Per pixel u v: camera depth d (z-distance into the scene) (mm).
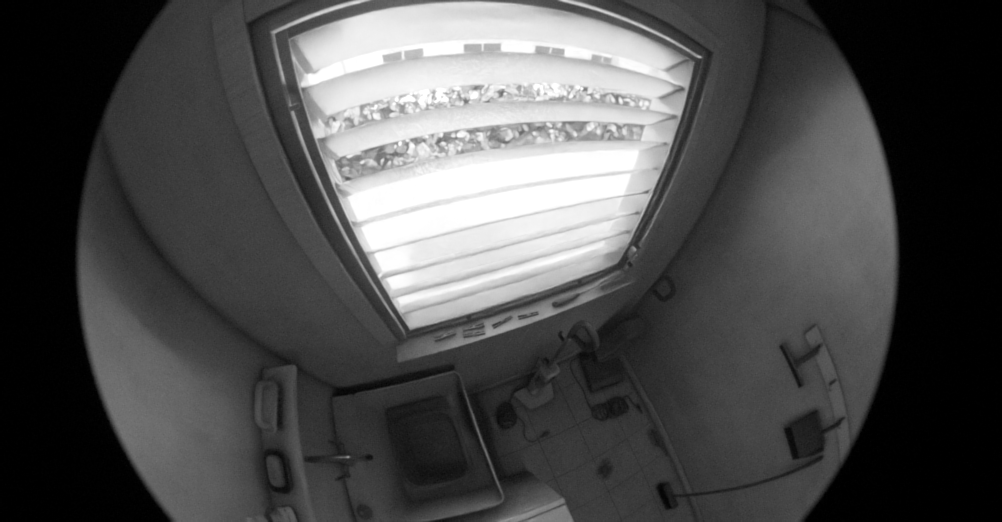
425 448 936
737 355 715
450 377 965
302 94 220
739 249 689
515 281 722
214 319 350
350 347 671
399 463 773
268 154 232
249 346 463
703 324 939
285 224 328
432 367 992
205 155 176
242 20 82
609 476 1124
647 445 1227
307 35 177
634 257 796
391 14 207
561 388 1625
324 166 306
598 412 1471
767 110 362
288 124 231
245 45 112
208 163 187
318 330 559
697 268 947
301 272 411
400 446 850
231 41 93
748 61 285
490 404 1568
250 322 441
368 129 298
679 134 480
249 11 79
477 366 1171
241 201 260
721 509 460
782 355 453
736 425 636
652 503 884
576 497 1054
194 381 215
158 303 168
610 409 1472
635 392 1533
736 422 642
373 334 634
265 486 248
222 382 305
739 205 646
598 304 1112
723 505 465
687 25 224
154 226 157
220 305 361
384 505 572
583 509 980
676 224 823
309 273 421
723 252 778
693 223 895
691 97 390
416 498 754
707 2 169
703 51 284
